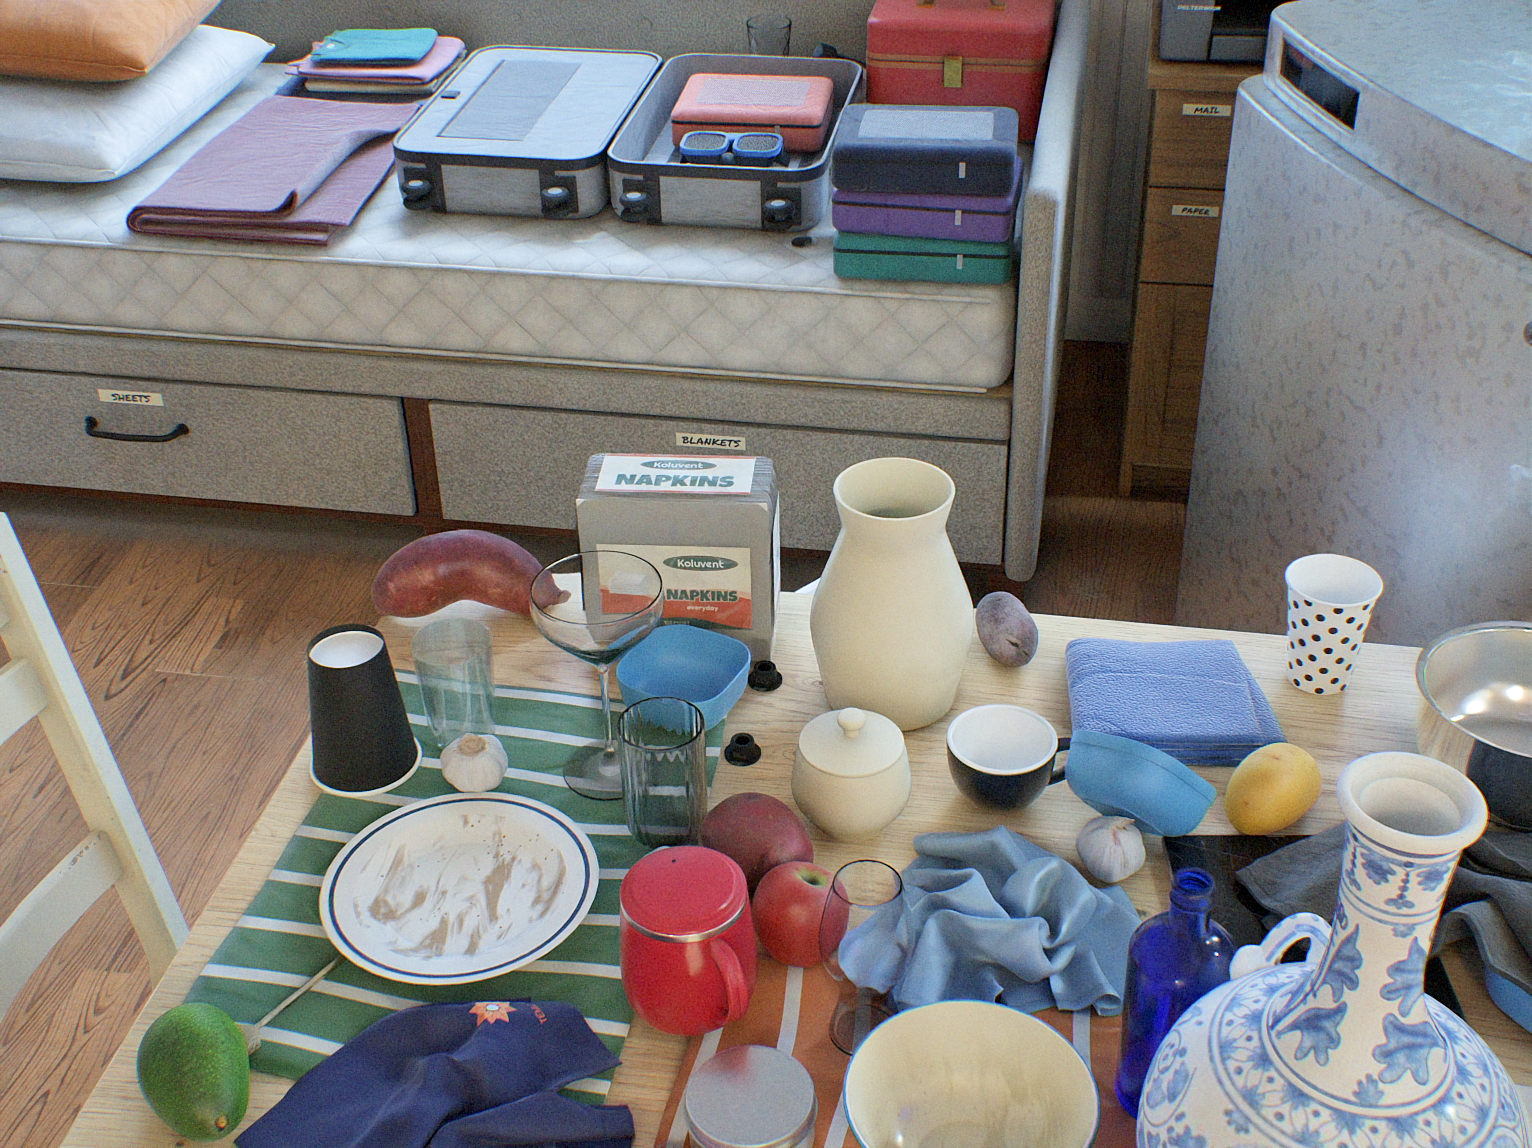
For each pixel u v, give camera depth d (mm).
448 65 3497
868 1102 1217
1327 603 1566
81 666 3006
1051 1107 1226
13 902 2569
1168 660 1633
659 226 3038
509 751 1583
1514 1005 1299
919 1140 1236
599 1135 1243
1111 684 1601
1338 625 1579
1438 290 2130
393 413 3097
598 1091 1283
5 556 1599
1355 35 2355
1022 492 2948
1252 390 2544
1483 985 1352
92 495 3324
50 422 3234
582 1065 1297
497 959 1364
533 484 3121
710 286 2888
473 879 1449
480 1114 1236
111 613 3124
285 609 3123
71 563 3250
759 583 1632
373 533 3307
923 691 1563
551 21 3605
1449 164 2115
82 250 3062
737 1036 1320
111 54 3123
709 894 1281
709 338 2933
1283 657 1672
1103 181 3673
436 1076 1264
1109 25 3515
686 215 3000
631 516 1606
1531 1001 1281
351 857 1455
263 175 3135
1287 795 1437
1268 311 2468
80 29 3127
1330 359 2342
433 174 3038
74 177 3139
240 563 3239
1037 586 3130
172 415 3180
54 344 3147
